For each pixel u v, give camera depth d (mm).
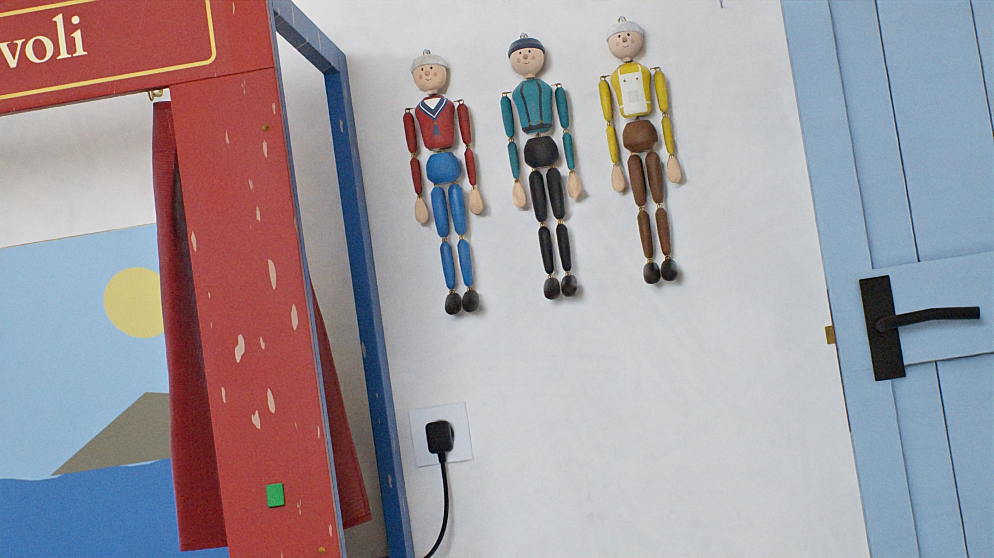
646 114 2872
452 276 2886
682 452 2860
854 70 2745
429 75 2896
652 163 2859
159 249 2503
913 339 2686
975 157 2720
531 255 2911
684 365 2871
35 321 2735
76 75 2470
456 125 2941
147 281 2707
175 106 2452
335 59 2874
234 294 2423
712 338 2869
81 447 2797
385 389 2861
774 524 2836
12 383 2768
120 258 2697
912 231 2719
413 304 2926
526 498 2881
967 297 2685
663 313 2881
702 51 2907
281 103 2450
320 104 2968
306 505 2390
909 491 2687
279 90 2450
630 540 2858
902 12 2747
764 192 2879
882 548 2665
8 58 2483
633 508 2862
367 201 2947
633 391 2876
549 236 2875
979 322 2681
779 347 2857
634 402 2875
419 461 2894
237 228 2429
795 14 2741
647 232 2855
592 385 2884
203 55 2453
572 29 2933
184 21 2460
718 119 2896
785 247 2868
